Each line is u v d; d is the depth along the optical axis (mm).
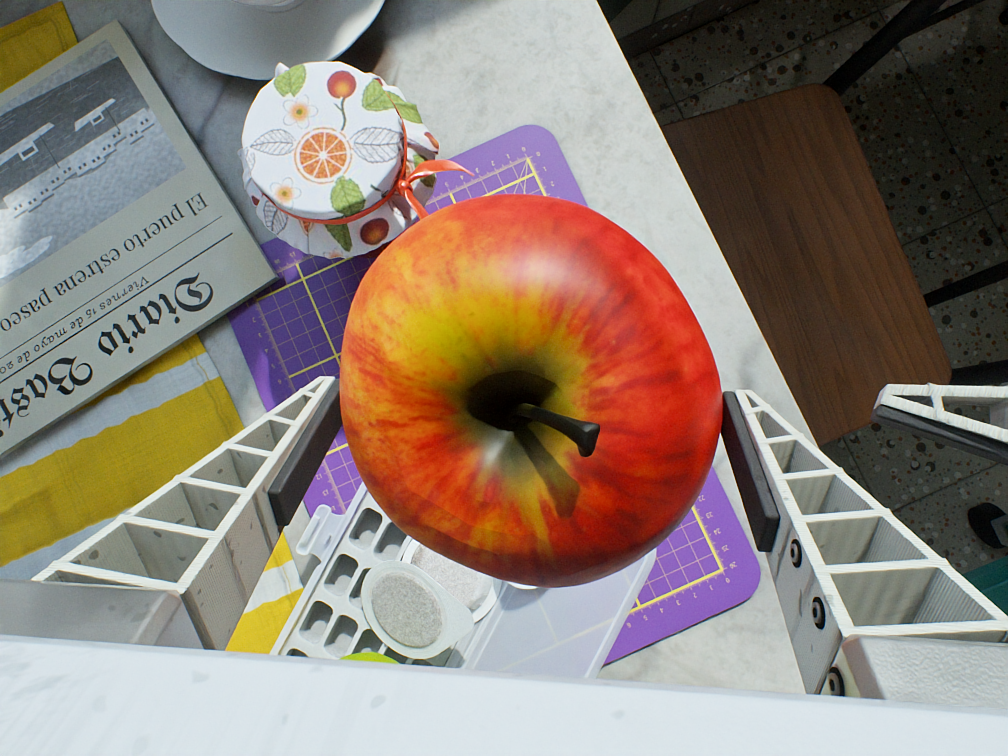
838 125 665
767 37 1139
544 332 92
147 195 374
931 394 92
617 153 375
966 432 90
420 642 324
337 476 363
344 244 300
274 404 368
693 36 1144
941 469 1069
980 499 1062
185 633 74
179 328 367
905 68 1125
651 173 373
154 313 369
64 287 372
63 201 376
